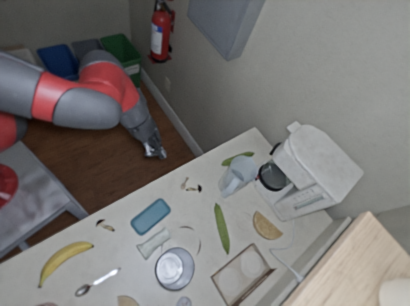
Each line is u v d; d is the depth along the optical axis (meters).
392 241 0.361
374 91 0.694
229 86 1.239
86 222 0.744
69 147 1.757
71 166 1.693
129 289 0.687
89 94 0.353
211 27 1.019
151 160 1.878
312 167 0.684
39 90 0.315
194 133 1.852
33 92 0.311
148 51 1.882
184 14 1.283
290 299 0.292
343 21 0.680
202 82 1.435
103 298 0.661
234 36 0.935
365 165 0.817
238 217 0.884
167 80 1.818
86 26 1.744
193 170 0.932
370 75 0.684
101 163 1.761
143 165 1.840
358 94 0.734
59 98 0.328
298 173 0.715
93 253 0.708
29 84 0.306
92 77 0.391
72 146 1.767
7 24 1.444
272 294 0.737
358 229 0.356
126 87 0.476
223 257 0.799
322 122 0.881
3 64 0.291
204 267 0.769
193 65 1.433
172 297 0.705
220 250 0.808
